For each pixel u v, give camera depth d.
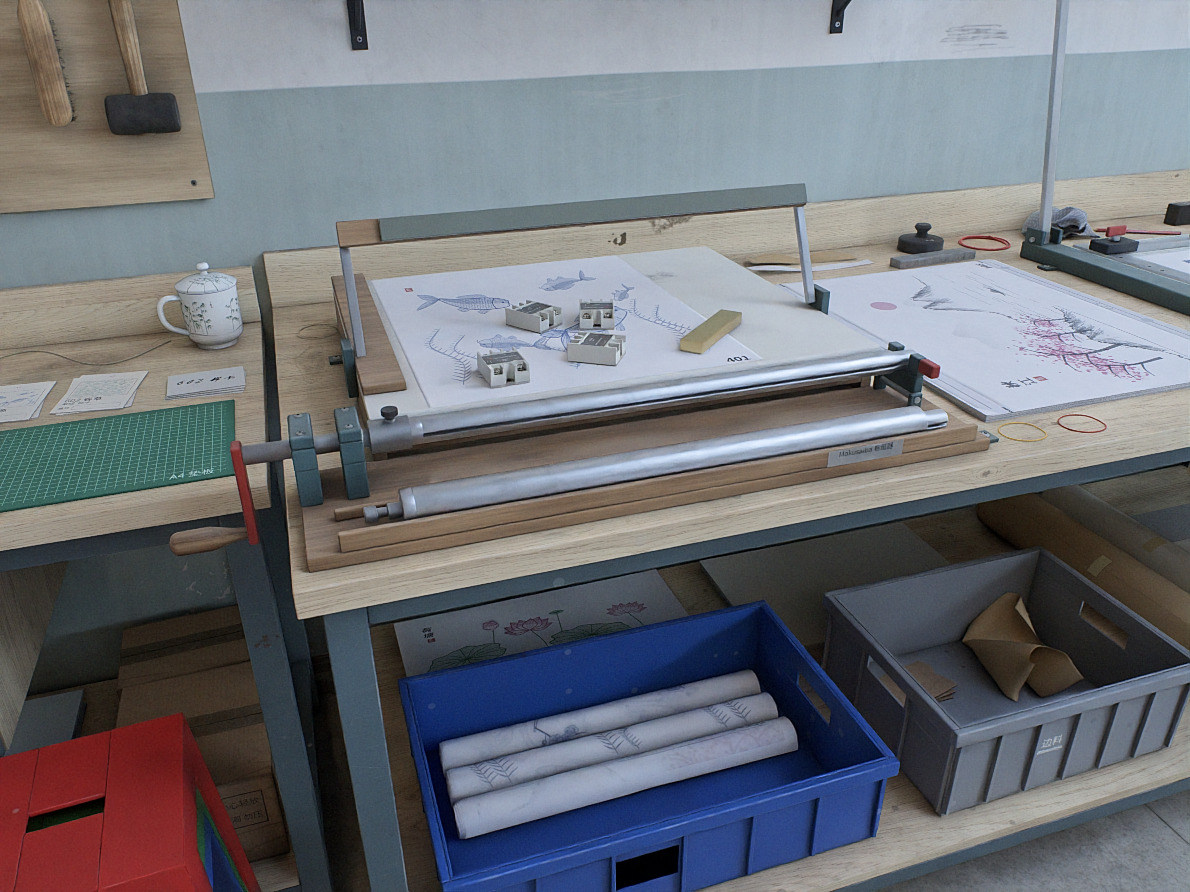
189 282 1.354
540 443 1.018
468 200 1.548
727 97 1.610
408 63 1.429
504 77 1.481
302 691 1.682
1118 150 1.918
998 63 1.745
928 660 1.693
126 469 1.045
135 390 1.255
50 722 1.545
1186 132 1.953
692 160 1.640
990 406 1.103
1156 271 1.532
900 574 1.918
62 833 0.913
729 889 1.284
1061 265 1.625
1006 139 1.823
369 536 0.828
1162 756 1.491
